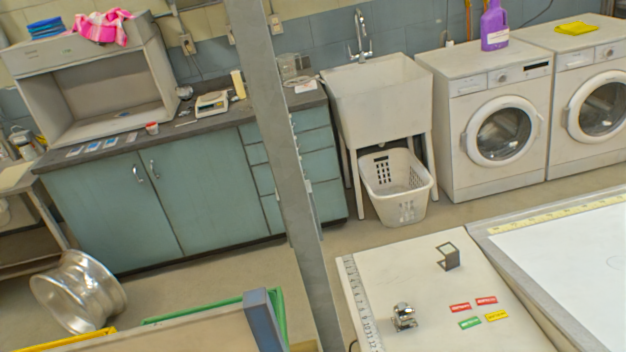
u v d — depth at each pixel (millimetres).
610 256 956
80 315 2457
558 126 2581
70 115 2737
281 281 2469
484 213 2629
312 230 778
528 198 2668
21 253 2832
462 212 2680
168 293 2574
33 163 2631
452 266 1062
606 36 2404
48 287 2392
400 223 2662
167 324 534
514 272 979
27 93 2326
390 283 1067
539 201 2622
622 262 929
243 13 593
